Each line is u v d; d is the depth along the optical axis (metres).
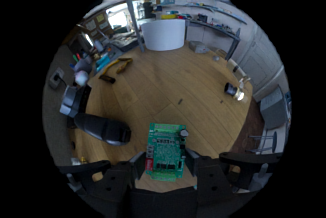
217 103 0.121
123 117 0.121
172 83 0.141
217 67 0.159
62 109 0.072
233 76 0.147
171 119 0.116
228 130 0.101
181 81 0.142
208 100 0.124
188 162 0.064
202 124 0.110
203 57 0.176
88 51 0.324
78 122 0.063
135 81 0.150
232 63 0.132
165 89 0.137
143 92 0.137
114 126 0.079
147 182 0.079
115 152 0.098
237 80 0.142
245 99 0.120
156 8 0.725
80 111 0.116
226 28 0.499
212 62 0.167
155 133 0.091
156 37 0.150
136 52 0.207
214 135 0.102
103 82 0.164
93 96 0.149
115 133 0.077
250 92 0.127
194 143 0.100
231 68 0.147
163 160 0.079
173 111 0.120
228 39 0.689
